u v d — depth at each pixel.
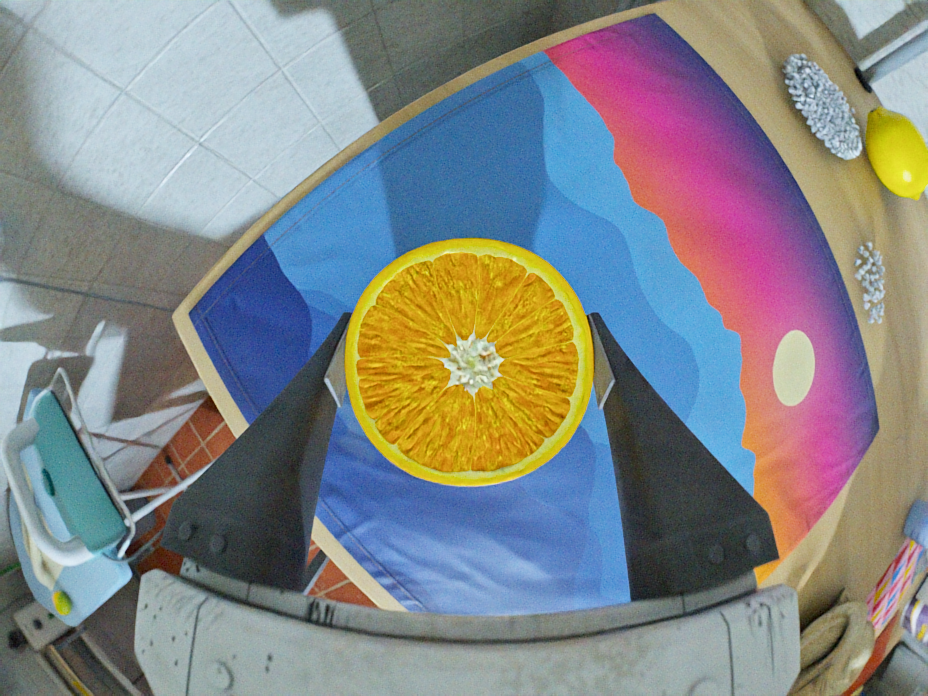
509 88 0.138
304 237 0.141
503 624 0.054
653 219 0.139
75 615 0.288
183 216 0.425
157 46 0.173
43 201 0.177
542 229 0.140
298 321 0.142
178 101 0.256
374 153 0.140
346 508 0.144
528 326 0.107
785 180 0.137
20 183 0.131
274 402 0.086
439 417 0.107
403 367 0.107
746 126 0.136
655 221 0.139
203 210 0.453
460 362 0.107
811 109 0.118
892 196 0.134
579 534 0.143
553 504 0.143
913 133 0.075
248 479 0.067
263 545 0.058
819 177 0.137
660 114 0.137
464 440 0.107
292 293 0.142
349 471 0.144
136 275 0.426
